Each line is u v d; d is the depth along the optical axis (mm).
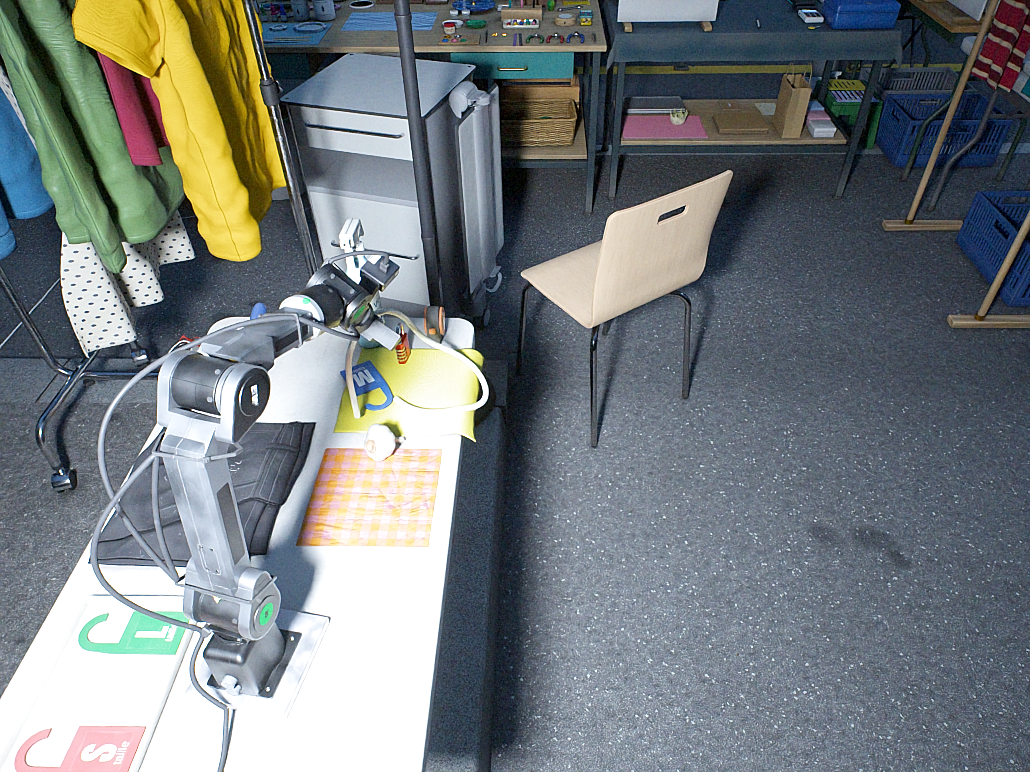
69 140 1309
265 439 1224
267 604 860
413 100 1616
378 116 2043
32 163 1558
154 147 1406
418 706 915
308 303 873
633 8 2955
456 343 1457
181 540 1083
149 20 1218
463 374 1378
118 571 1068
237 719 906
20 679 949
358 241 1320
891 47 2939
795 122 3250
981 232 2942
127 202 1500
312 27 3028
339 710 912
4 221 1494
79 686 937
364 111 2022
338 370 1399
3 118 1474
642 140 3293
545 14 3149
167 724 903
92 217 1377
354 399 1237
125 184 1479
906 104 3783
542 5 3225
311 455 1235
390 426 1283
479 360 1435
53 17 1269
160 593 1040
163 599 1015
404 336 1393
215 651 867
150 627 993
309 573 1062
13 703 925
